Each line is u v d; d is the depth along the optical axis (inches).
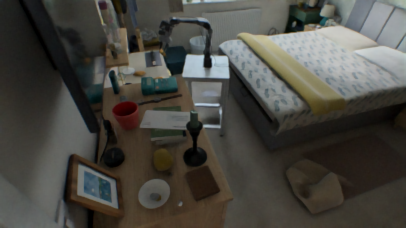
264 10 150.29
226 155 89.40
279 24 161.22
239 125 102.72
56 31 14.63
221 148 92.08
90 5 27.66
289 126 78.69
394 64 92.06
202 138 36.65
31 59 20.50
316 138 97.64
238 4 141.95
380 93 82.77
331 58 101.99
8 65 16.88
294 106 74.39
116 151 32.64
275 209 73.05
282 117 73.32
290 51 106.62
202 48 129.92
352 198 76.62
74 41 18.05
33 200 16.73
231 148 92.21
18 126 16.66
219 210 31.02
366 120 98.97
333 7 133.57
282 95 78.64
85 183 24.14
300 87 78.21
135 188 29.59
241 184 79.70
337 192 70.76
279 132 78.29
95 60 24.44
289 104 75.00
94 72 22.88
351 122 95.79
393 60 93.72
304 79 85.60
